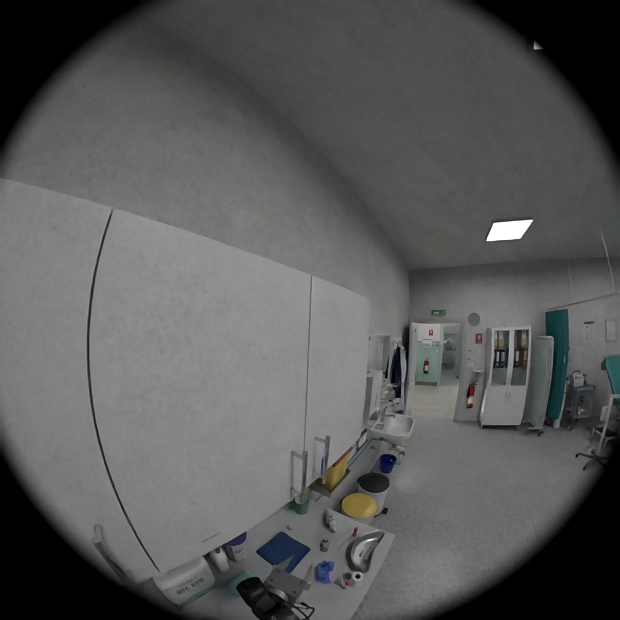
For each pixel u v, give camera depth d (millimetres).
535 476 759
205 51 397
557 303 1827
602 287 1080
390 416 1836
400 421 1952
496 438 1821
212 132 546
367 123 902
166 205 454
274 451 329
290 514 644
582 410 967
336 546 439
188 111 447
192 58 376
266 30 348
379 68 520
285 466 347
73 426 91
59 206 92
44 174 147
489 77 333
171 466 173
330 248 1204
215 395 252
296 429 387
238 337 296
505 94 368
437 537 688
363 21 288
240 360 295
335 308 543
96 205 129
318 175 1152
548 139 429
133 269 174
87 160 236
